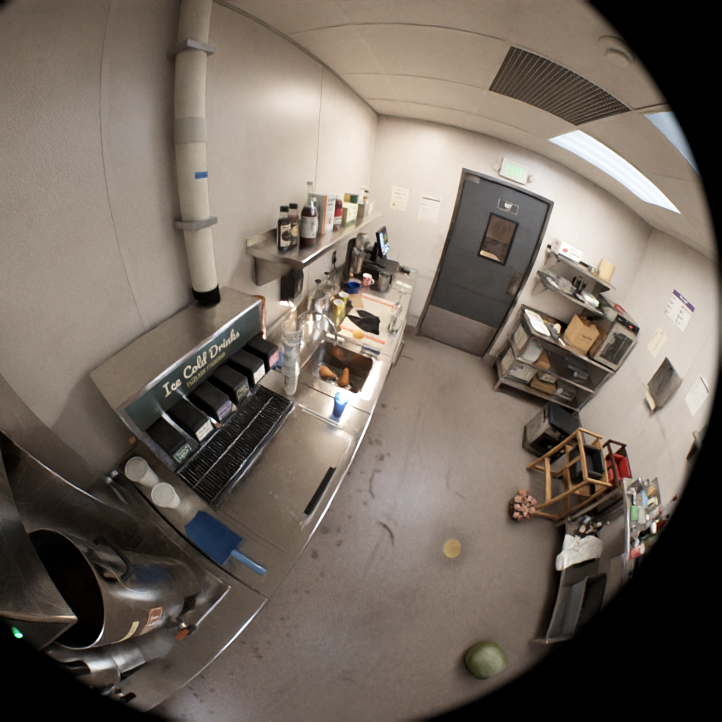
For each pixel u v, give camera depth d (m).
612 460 0.583
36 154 0.258
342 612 0.735
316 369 1.591
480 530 1.046
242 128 0.759
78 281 0.474
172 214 0.673
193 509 0.678
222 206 0.846
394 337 1.583
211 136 0.666
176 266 0.762
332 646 0.517
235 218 0.931
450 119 1.485
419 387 2.325
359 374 1.524
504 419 1.876
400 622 0.606
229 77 0.590
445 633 0.427
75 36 0.151
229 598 0.417
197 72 0.420
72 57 0.188
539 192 1.466
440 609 0.613
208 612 0.347
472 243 2.173
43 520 0.206
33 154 0.251
